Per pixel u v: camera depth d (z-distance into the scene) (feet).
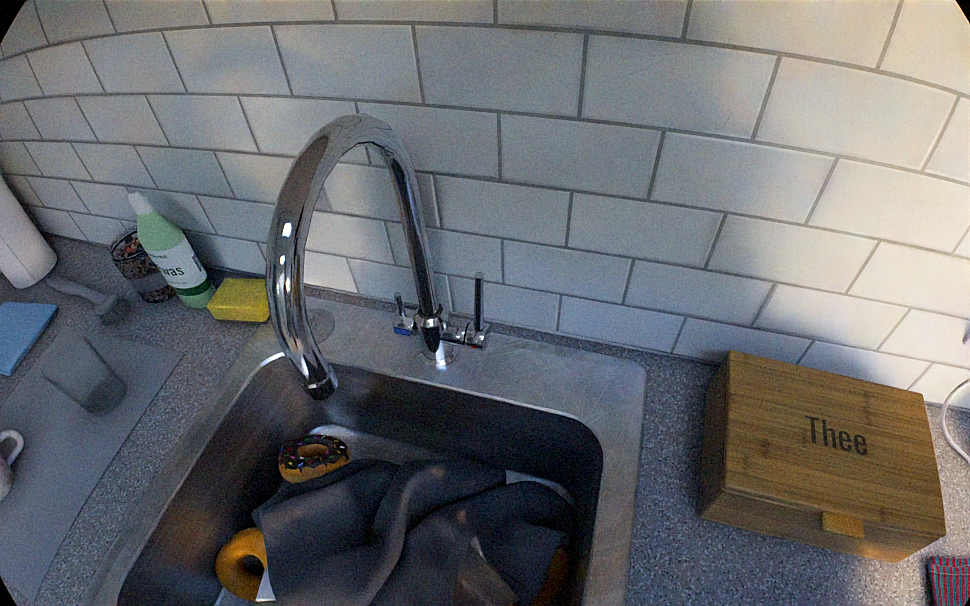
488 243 1.840
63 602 1.389
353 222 1.963
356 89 1.506
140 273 2.181
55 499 1.643
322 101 1.573
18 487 1.667
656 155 1.395
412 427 2.261
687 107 1.266
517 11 1.208
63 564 1.482
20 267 2.399
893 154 1.171
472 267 1.962
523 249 1.812
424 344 1.937
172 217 2.293
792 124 1.210
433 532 1.721
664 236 1.594
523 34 1.248
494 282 1.991
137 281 2.209
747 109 1.220
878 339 1.633
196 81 1.639
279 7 1.358
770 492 1.330
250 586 1.851
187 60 1.580
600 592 1.424
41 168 2.314
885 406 1.485
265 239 2.210
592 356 2.011
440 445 2.306
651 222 1.569
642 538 1.532
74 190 2.373
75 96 1.847
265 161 1.845
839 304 1.579
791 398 1.531
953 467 1.586
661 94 1.262
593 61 1.250
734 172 1.360
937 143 1.104
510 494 2.033
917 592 1.317
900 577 1.361
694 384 1.914
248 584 1.857
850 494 1.303
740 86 1.183
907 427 1.427
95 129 1.969
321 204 1.937
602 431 1.788
